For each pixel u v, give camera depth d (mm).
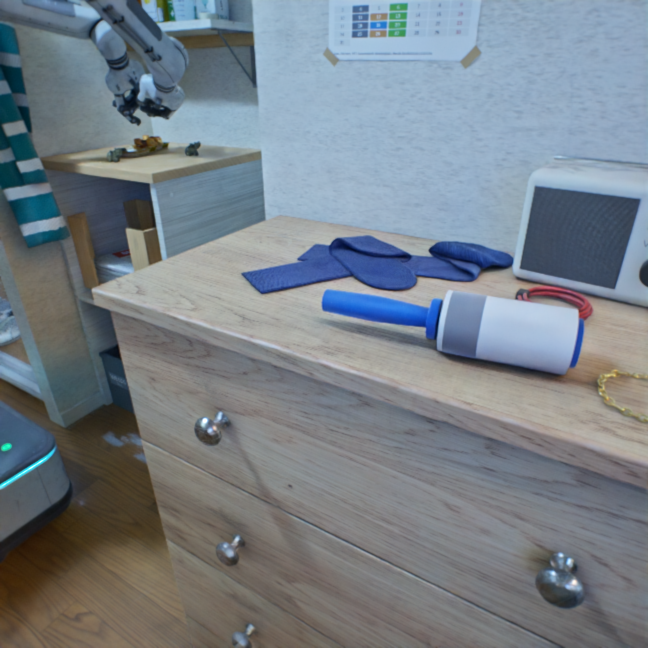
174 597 1162
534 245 526
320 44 681
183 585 785
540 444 327
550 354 360
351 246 610
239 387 491
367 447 431
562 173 490
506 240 659
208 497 619
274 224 768
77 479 1506
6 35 1230
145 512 1392
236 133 1582
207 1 1337
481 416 342
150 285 548
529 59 560
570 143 573
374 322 464
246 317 474
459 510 405
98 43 1192
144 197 1768
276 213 843
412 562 463
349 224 777
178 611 1131
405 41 621
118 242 1717
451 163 655
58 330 1630
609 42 515
